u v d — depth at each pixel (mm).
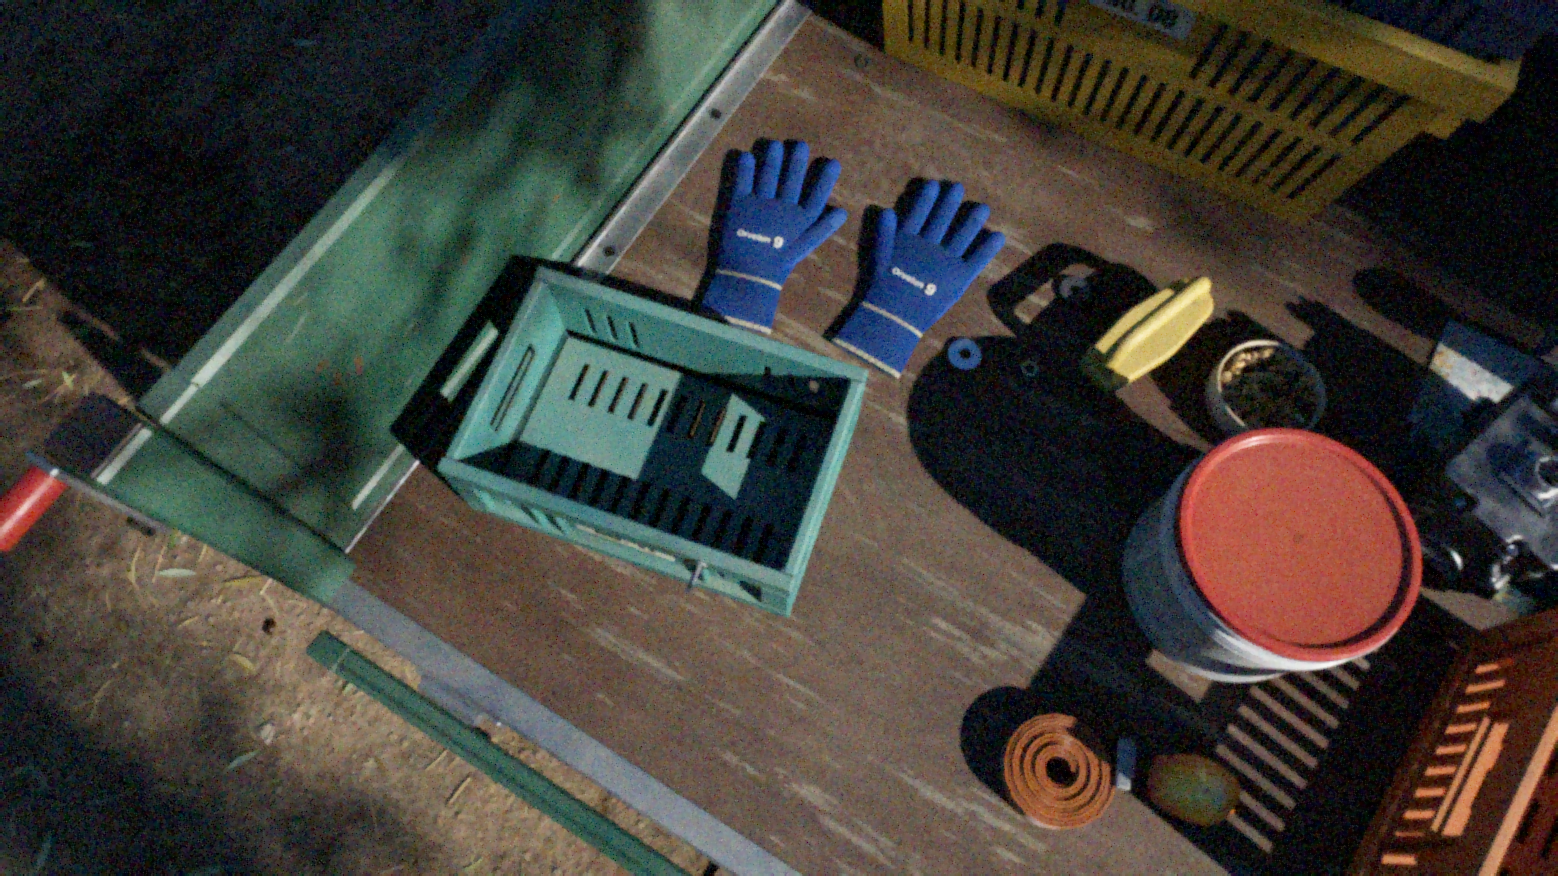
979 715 873
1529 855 824
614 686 877
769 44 1135
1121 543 931
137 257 1733
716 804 843
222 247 1742
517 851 1400
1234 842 839
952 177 1076
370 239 735
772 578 792
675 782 849
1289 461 812
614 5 865
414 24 1930
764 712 871
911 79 1123
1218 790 826
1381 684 888
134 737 1447
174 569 1533
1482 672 848
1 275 1718
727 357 905
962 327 1010
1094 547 929
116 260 1730
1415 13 787
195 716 1459
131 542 1550
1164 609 843
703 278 1026
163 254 1735
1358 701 883
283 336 705
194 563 1540
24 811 1409
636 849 847
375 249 746
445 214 801
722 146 1086
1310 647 755
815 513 813
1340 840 841
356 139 1831
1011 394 984
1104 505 944
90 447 595
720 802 844
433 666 880
